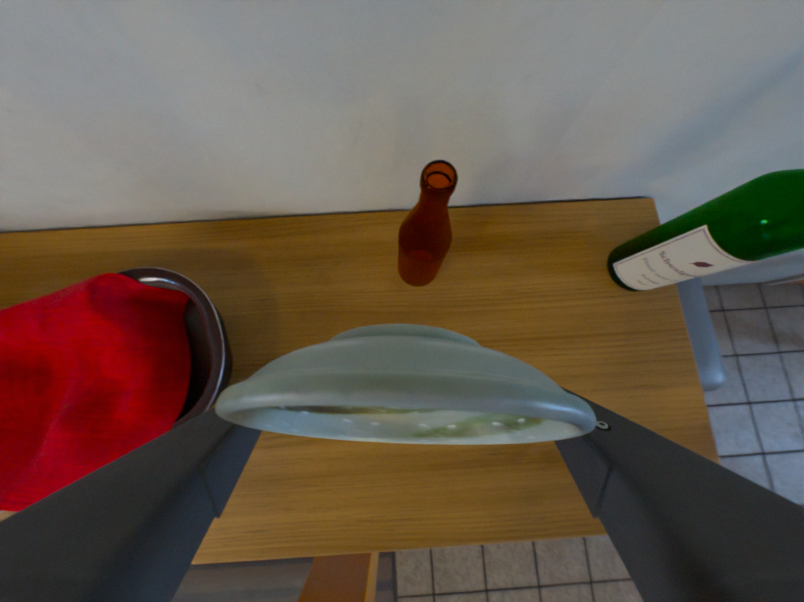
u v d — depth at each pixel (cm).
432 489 37.8
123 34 19.8
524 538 36.7
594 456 7.3
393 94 25.8
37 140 28.2
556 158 36.0
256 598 110.5
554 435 8.3
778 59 24.4
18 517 5.8
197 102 25.3
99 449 32.3
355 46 21.6
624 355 41.2
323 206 44.0
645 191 45.3
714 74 25.6
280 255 44.1
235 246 44.3
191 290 35.8
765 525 5.3
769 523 5.3
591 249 44.4
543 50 22.7
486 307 42.6
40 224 44.0
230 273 43.5
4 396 35.3
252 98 25.3
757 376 127.9
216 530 36.8
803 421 124.1
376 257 44.0
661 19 20.9
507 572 112.9
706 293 135.3
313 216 45.4
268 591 111.0
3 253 44.0
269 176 36.1
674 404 39.9
